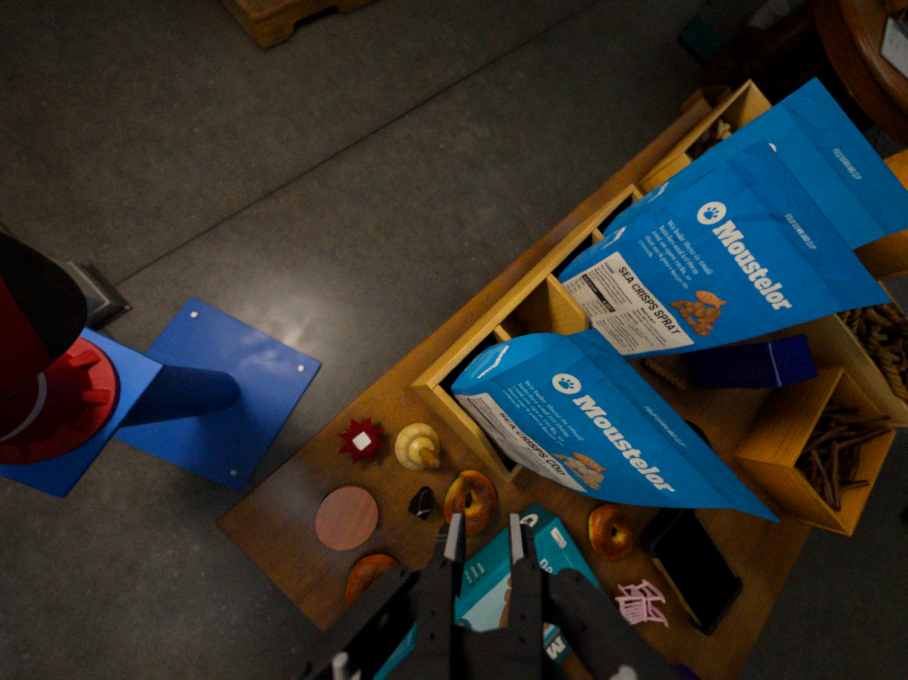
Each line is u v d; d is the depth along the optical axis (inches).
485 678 4.25
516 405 13.03
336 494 21.96
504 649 4.37
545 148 65.98
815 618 65.37
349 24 59.09
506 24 68.25
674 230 14.71
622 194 22.99
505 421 14.67
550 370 10.77
